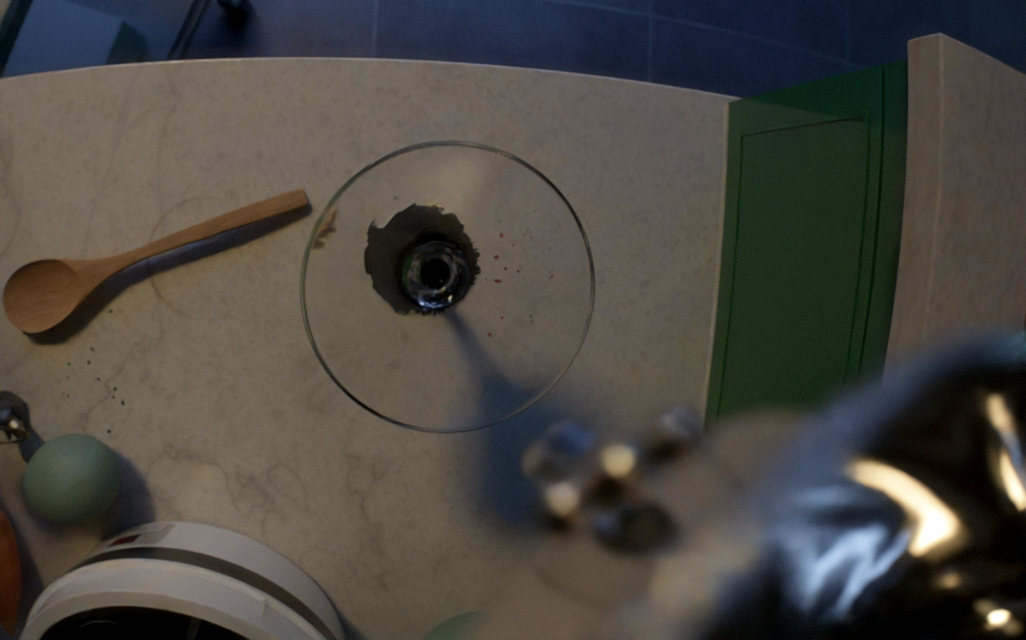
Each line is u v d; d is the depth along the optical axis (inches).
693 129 15.53
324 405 14.86
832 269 11.89
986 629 3.04
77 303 12.29
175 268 13.27
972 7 54.09
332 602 16.09
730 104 15.41
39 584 13.86
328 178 13.71
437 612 16.93
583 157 15.02
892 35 52.08
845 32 50.72
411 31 42.41
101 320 13.05
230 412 14.32
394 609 16.59
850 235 11.28
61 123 11.78
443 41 43.13
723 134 15.71
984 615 3.10
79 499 11.69
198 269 13.42
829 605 3.12
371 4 41.24
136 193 12.66
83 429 13.44
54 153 11.89
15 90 11.23
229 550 13.64
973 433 2.22
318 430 14.95
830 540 3.02
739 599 2.92
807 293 12.76
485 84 14.06
